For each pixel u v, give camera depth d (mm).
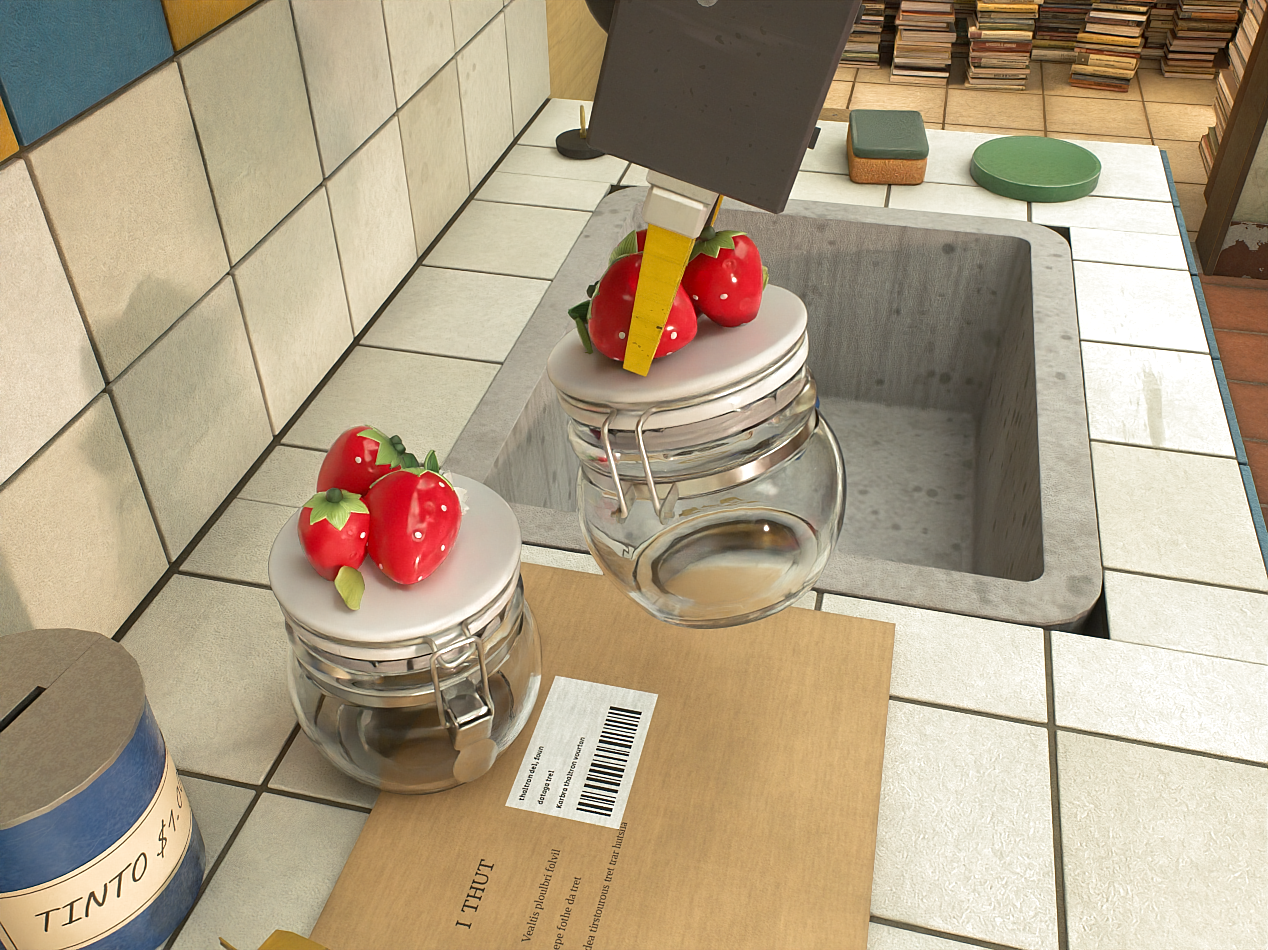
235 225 634
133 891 433
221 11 595
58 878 406
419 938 454
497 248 904
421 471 443
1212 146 3124
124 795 413
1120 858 483
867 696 545
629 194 971
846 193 974
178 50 566
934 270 938
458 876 474
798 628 580
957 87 3620
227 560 629
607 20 331
